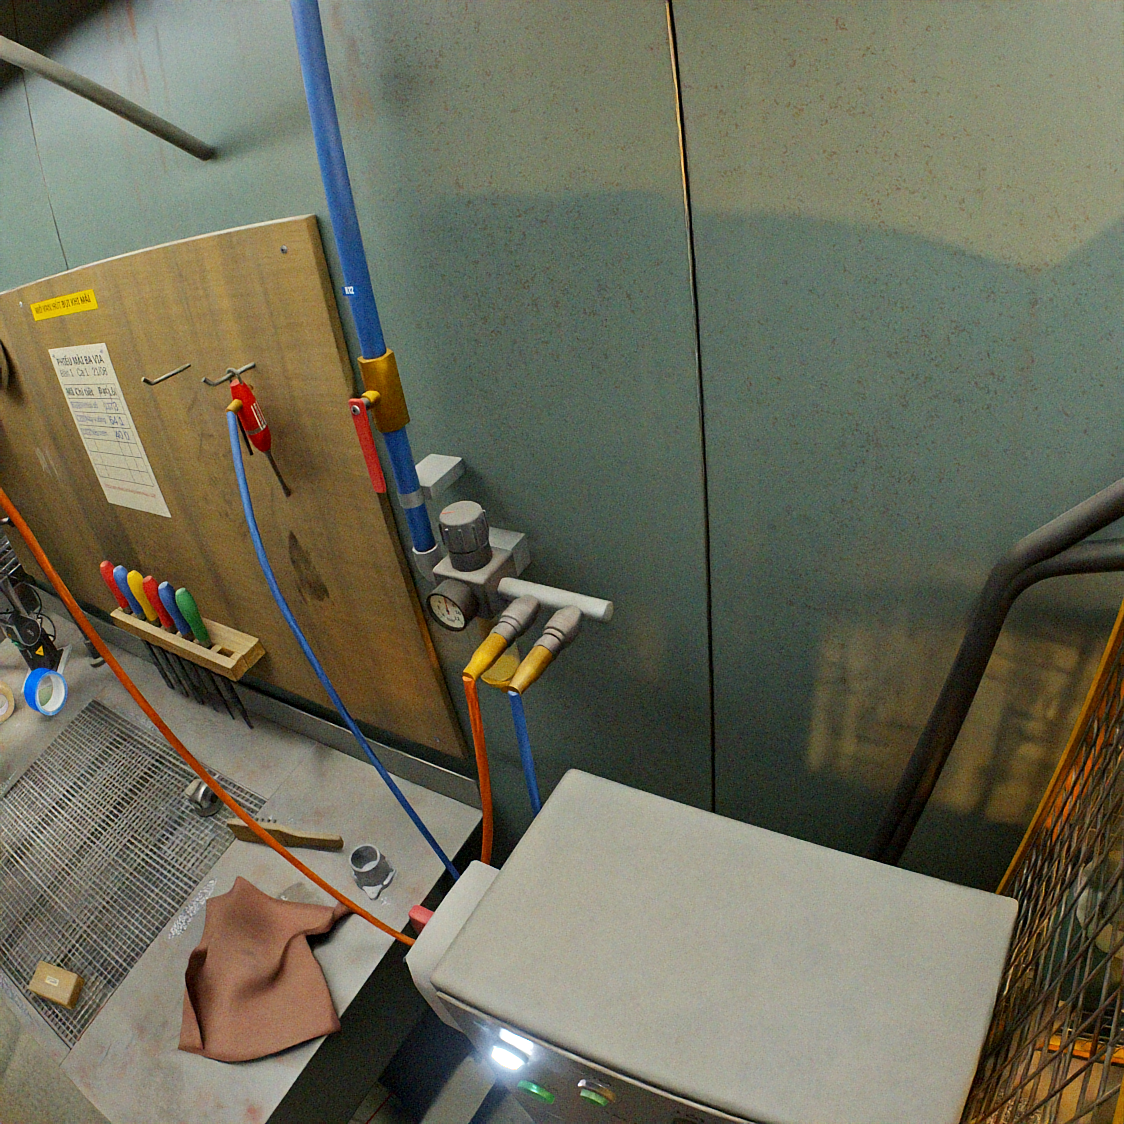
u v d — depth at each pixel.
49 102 0.648
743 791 0.913
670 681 0.846
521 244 0.583
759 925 0.448
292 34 0.506
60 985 0.950
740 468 0.638
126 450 1.034
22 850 1.202
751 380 0.581
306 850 1.164
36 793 1.338
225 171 0.640
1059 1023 0.579
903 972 0.412
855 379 0.541
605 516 0.737
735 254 0.517
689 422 0.631
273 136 0.592
